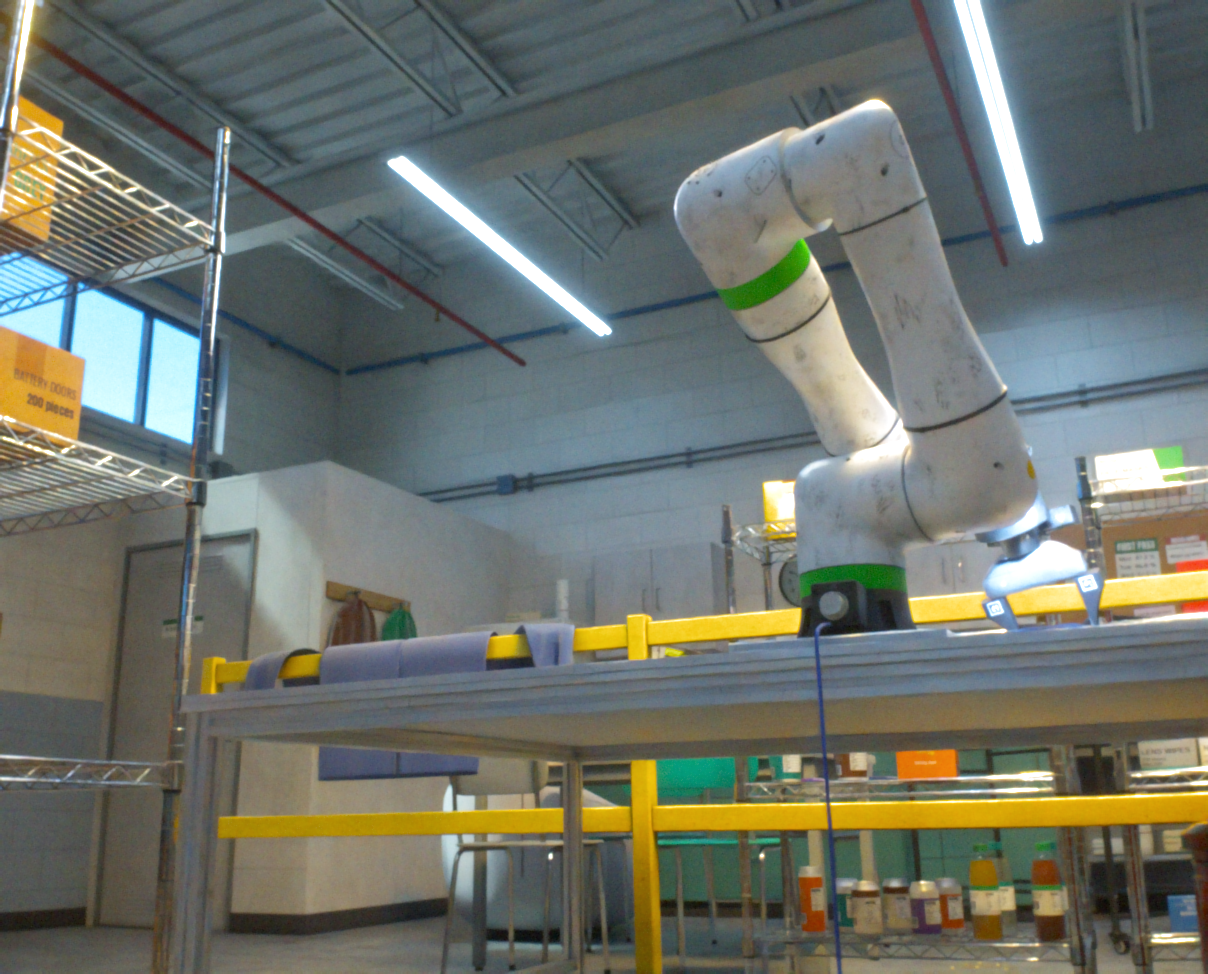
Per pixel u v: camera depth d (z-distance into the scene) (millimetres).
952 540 6469
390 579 6804
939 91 6865
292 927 5805
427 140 6286
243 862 6040
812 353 1490
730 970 4180
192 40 6371
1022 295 6944
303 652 3501
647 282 8129
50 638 6483
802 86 5398
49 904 6234
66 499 6705
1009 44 6500
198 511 1958
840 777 2841
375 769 3225
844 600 1391
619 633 3021
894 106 7004
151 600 6774
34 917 6132
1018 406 6801
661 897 6450
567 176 7693
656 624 2980
